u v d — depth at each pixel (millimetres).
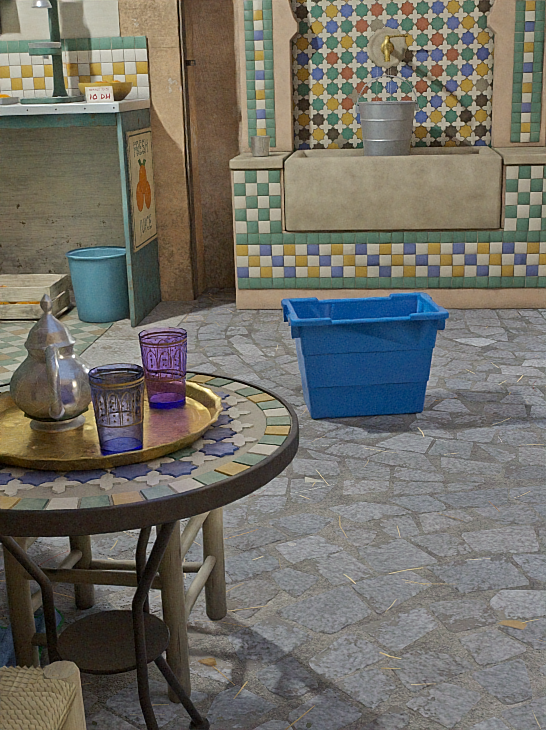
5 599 1869
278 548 2038
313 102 4305
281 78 4191
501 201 3892
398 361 2747
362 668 1622
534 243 3912
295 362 3351
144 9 3996
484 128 4256
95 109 3629
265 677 1601
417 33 4177
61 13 4031
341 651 1667
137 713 1519
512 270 3951
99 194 4207
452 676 1591
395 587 1868
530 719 1478
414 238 3958
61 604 1843
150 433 1115
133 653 1199
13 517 928
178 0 3997
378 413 2802
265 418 1172
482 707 1512
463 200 3886
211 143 4413
